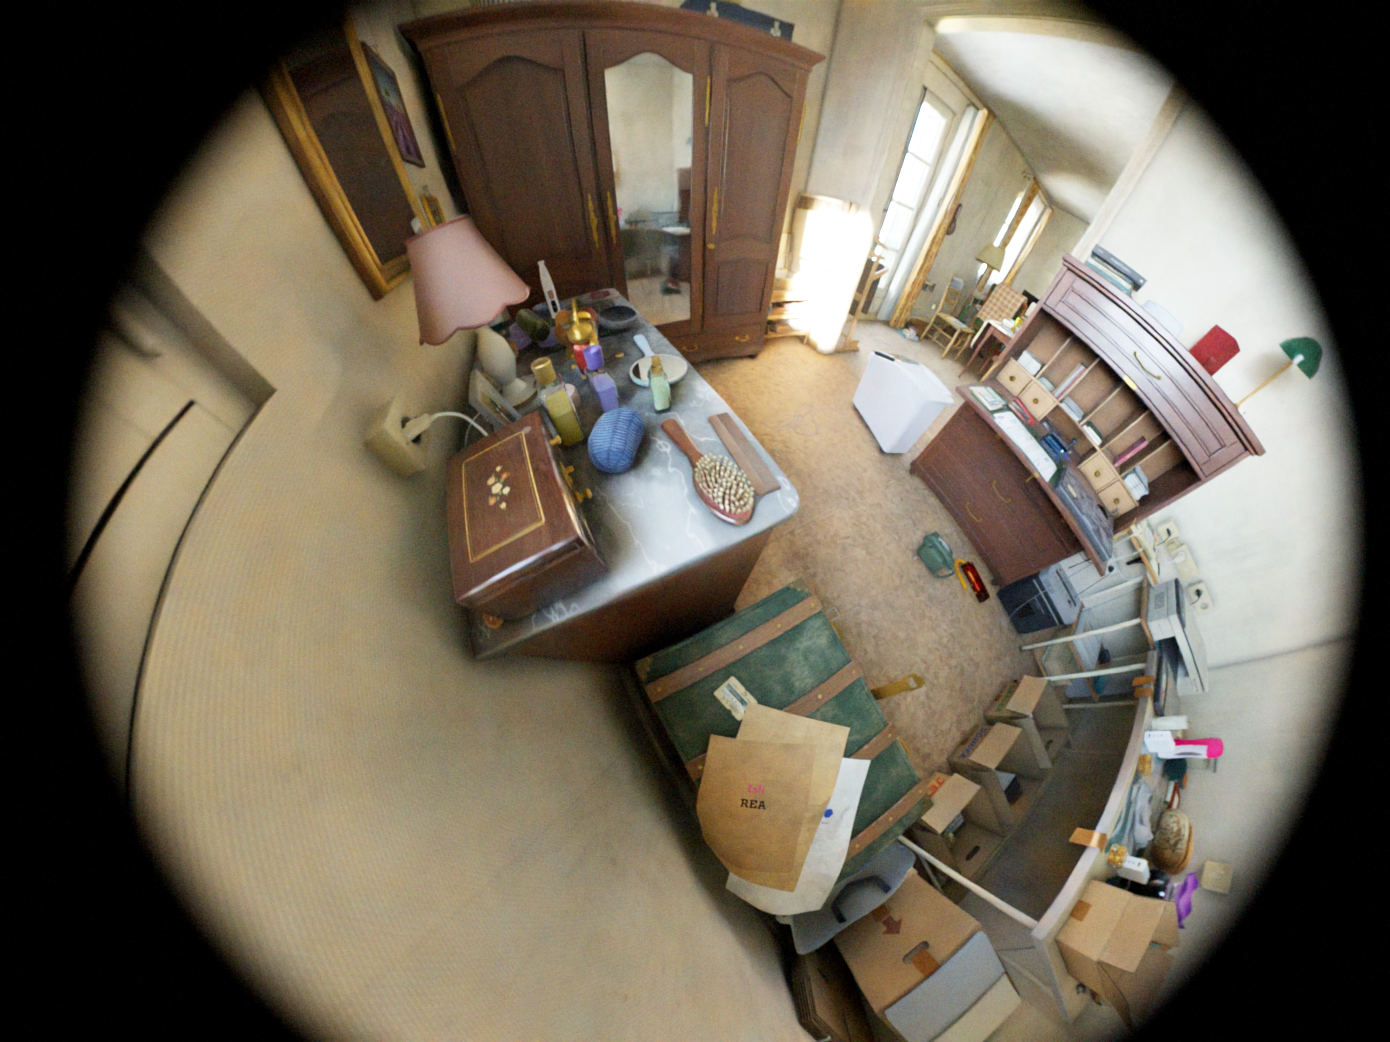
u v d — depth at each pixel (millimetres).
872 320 2756
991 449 1023
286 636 72
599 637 493
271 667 54
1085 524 536
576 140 462
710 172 755
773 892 369
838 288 1619
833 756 526
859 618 1167
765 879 390
